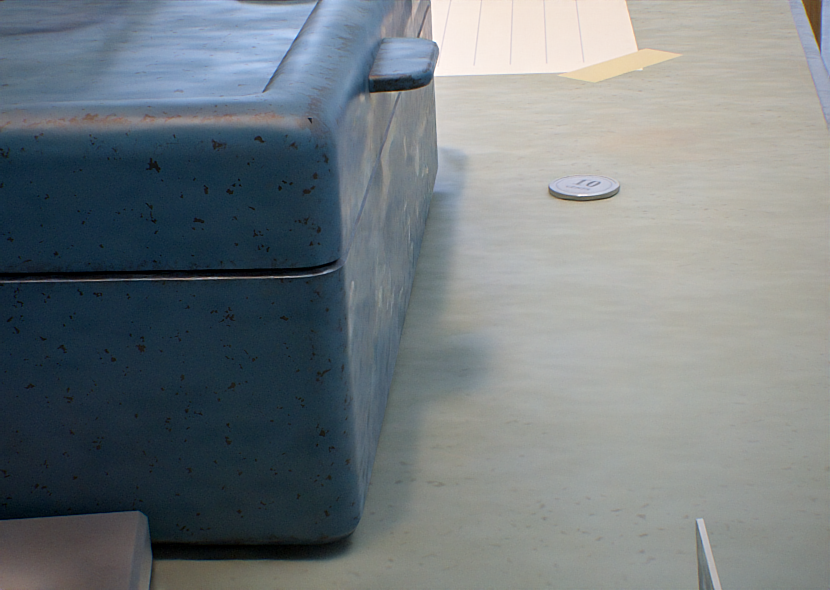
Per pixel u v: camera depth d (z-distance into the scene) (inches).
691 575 13.35
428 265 19.91
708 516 14.20
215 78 13.94
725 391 16.41
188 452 13.55
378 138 15.63
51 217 12.97
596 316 18.28
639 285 19.04
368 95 14.91
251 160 12.70
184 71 14.21
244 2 16.65
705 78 27.06
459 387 16.78
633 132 24.49
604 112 25.50
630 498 14.55
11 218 12.99
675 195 21.84
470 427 15.95
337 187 12.96
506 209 21.62
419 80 14.99
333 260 13.06
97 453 13.61
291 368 13.24
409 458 15.43
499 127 25.01
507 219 21.27
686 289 18.87
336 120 13.12
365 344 14.41
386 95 16.37
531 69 27.97
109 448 13.59
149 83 13.90
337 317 13.21
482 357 17.42
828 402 16.08
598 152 23.67
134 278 13.10
